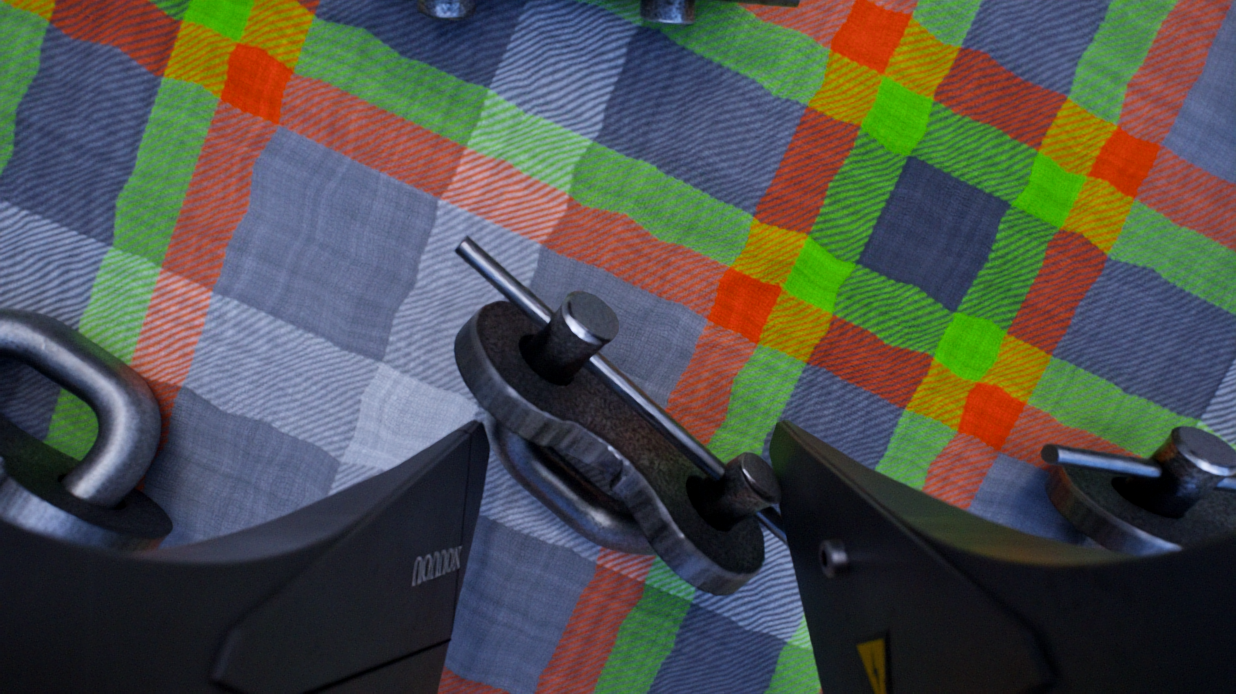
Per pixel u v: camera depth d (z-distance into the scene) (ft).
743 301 0.541
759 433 0.557
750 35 0.513
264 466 0.554
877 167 0.528
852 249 0.537
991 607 0.212
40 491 0.441
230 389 0.544
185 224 0.526
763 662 0.586
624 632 0.580
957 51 0.517
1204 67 0.521
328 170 0.522
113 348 0.538
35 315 0.508
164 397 0.545
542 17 0.509
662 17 0.465
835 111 0.522
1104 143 0.528
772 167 0.527
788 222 0.533
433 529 0.374
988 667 0.215
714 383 0.550
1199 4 0.515
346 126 0.517
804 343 0.547
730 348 0.546
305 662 0.237
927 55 0.517
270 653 0.214
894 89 0.520
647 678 0.586
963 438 0.560
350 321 0.538
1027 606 0.198
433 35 0.509
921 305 0.544
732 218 0.532
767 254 0.536
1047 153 0.529
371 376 0.545
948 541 0.247
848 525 0.337
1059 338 0.550
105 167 0.519
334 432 0.551
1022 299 0.545
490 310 0.470
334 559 0.256
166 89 0.511
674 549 0.442
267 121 0.516
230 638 0.197
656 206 0.530
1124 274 0.543
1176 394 0.558
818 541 0.388
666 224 0.532
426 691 0.374
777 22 0.512
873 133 0.524
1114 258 0.541
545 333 0.443
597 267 0.536
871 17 0.512
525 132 0.520
